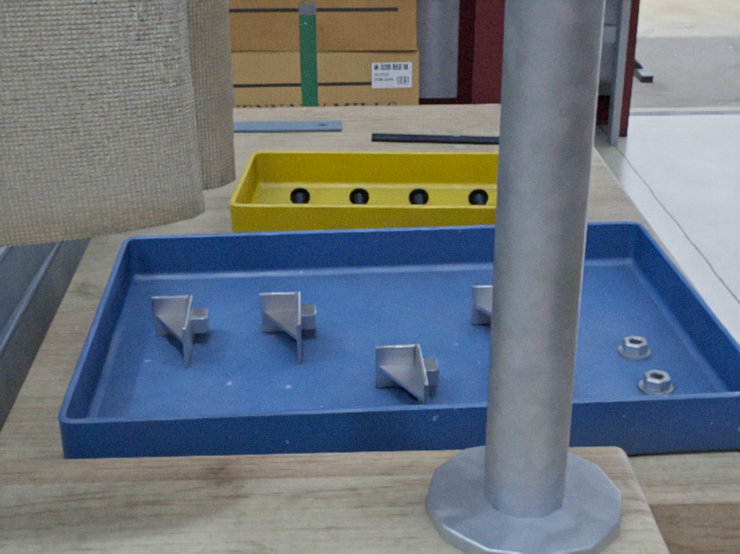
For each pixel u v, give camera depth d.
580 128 0.271
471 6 3.574
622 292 0.603
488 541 0.309
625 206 0.738
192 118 0.259
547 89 0.265
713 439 0.460
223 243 0.619
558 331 0.293
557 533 0.312
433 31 3.624
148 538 0.319
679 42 4.911
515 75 0.268
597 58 0.267
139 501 0.336
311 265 0.629
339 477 0.347
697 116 3.810
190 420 0.439
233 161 0.301
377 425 0.446
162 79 0.248
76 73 0.239
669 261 0.579
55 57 0.236
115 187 0.255
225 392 0.506
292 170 0.763
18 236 0.254
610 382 0.512
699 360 0.530
